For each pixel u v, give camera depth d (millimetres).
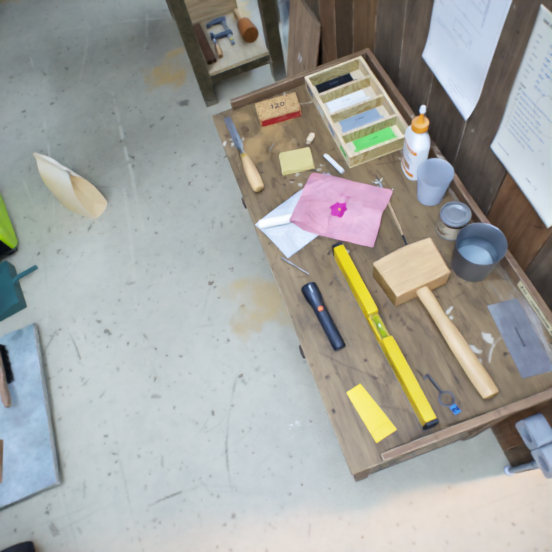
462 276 966
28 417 1774
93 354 1924
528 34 743
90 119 2543
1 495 1661
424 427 841
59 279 2114
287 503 1569
